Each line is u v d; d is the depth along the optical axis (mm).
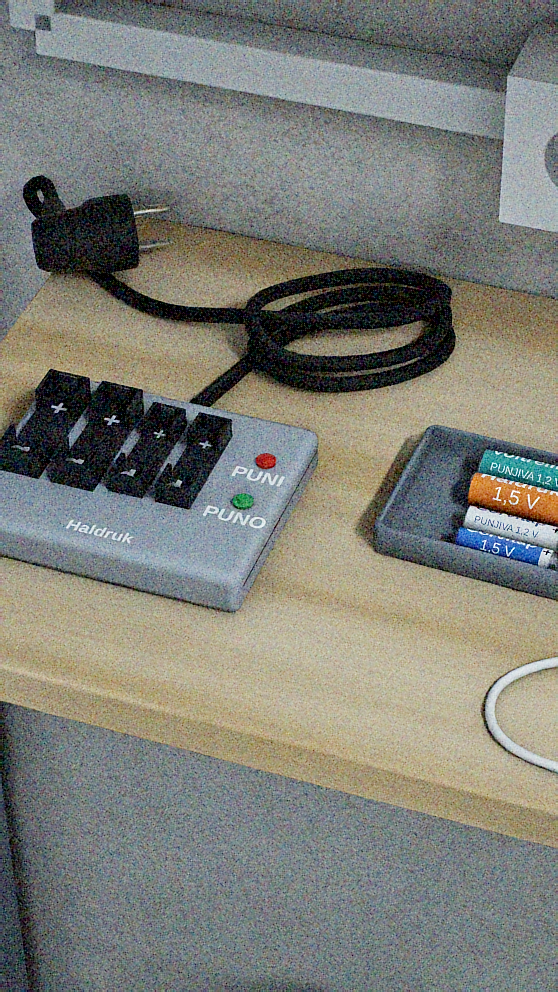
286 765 955
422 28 1096
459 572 1013
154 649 985
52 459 1023
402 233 1174
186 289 1172
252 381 1117
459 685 967
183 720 959
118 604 1005
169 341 1141
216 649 984
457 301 1162
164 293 1169
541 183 1066
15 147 1225
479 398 1105
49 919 1651
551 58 1047
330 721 953
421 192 1154
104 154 1208
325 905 1532
